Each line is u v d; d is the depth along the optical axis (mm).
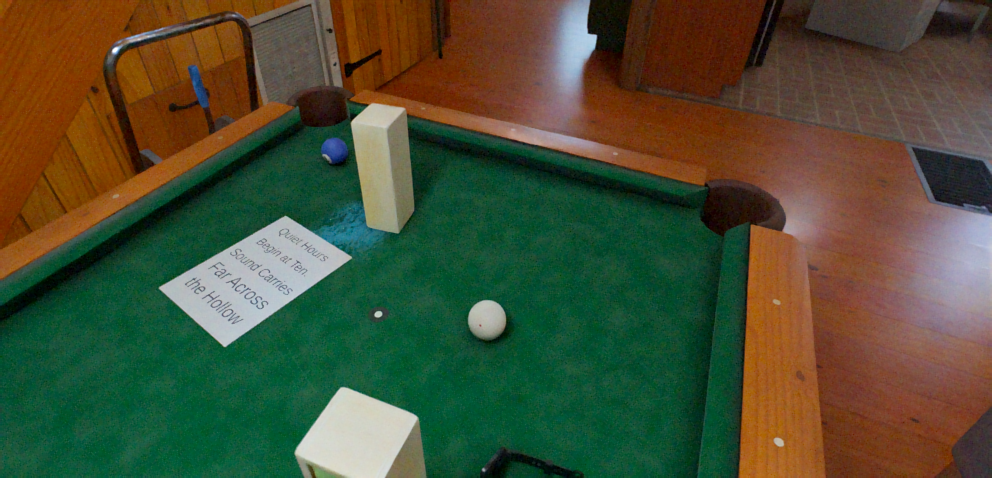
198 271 848
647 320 797
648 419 664
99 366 702
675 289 852
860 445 1476
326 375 701
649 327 786
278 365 712
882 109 3281
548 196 1052
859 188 2544
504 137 1144
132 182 963
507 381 703
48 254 808
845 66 3865
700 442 641
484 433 642
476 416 660
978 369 1700
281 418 650
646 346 757
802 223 2303
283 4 2422
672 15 3168
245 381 690
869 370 1683
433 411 664
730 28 3078
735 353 697
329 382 693
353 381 695
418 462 453
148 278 835
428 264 881
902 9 4016
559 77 3532
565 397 686
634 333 775
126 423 638
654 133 2932
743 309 760
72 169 1759
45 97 1620
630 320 796
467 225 969
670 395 693
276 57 2461
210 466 600
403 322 779
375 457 397
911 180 2617
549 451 626
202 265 860
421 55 3673
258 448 618
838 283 2003
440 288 837
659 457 625
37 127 1621
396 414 426
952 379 1665
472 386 695
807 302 790
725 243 889
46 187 1700
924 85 3618
